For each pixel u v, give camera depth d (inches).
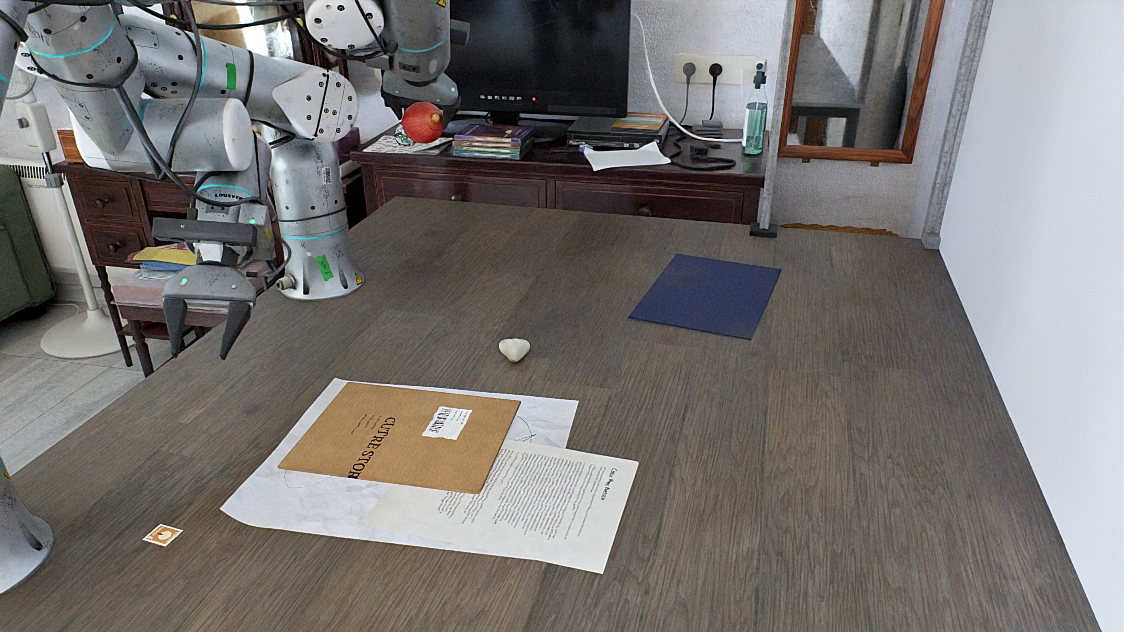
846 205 97.98
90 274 125.72
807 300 59.24
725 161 83.65
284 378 49.81
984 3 60.18
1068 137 41.75
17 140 120.59
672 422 45.34
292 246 58.55
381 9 41.55
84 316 124.18
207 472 41.56
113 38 37.91
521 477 40.96
